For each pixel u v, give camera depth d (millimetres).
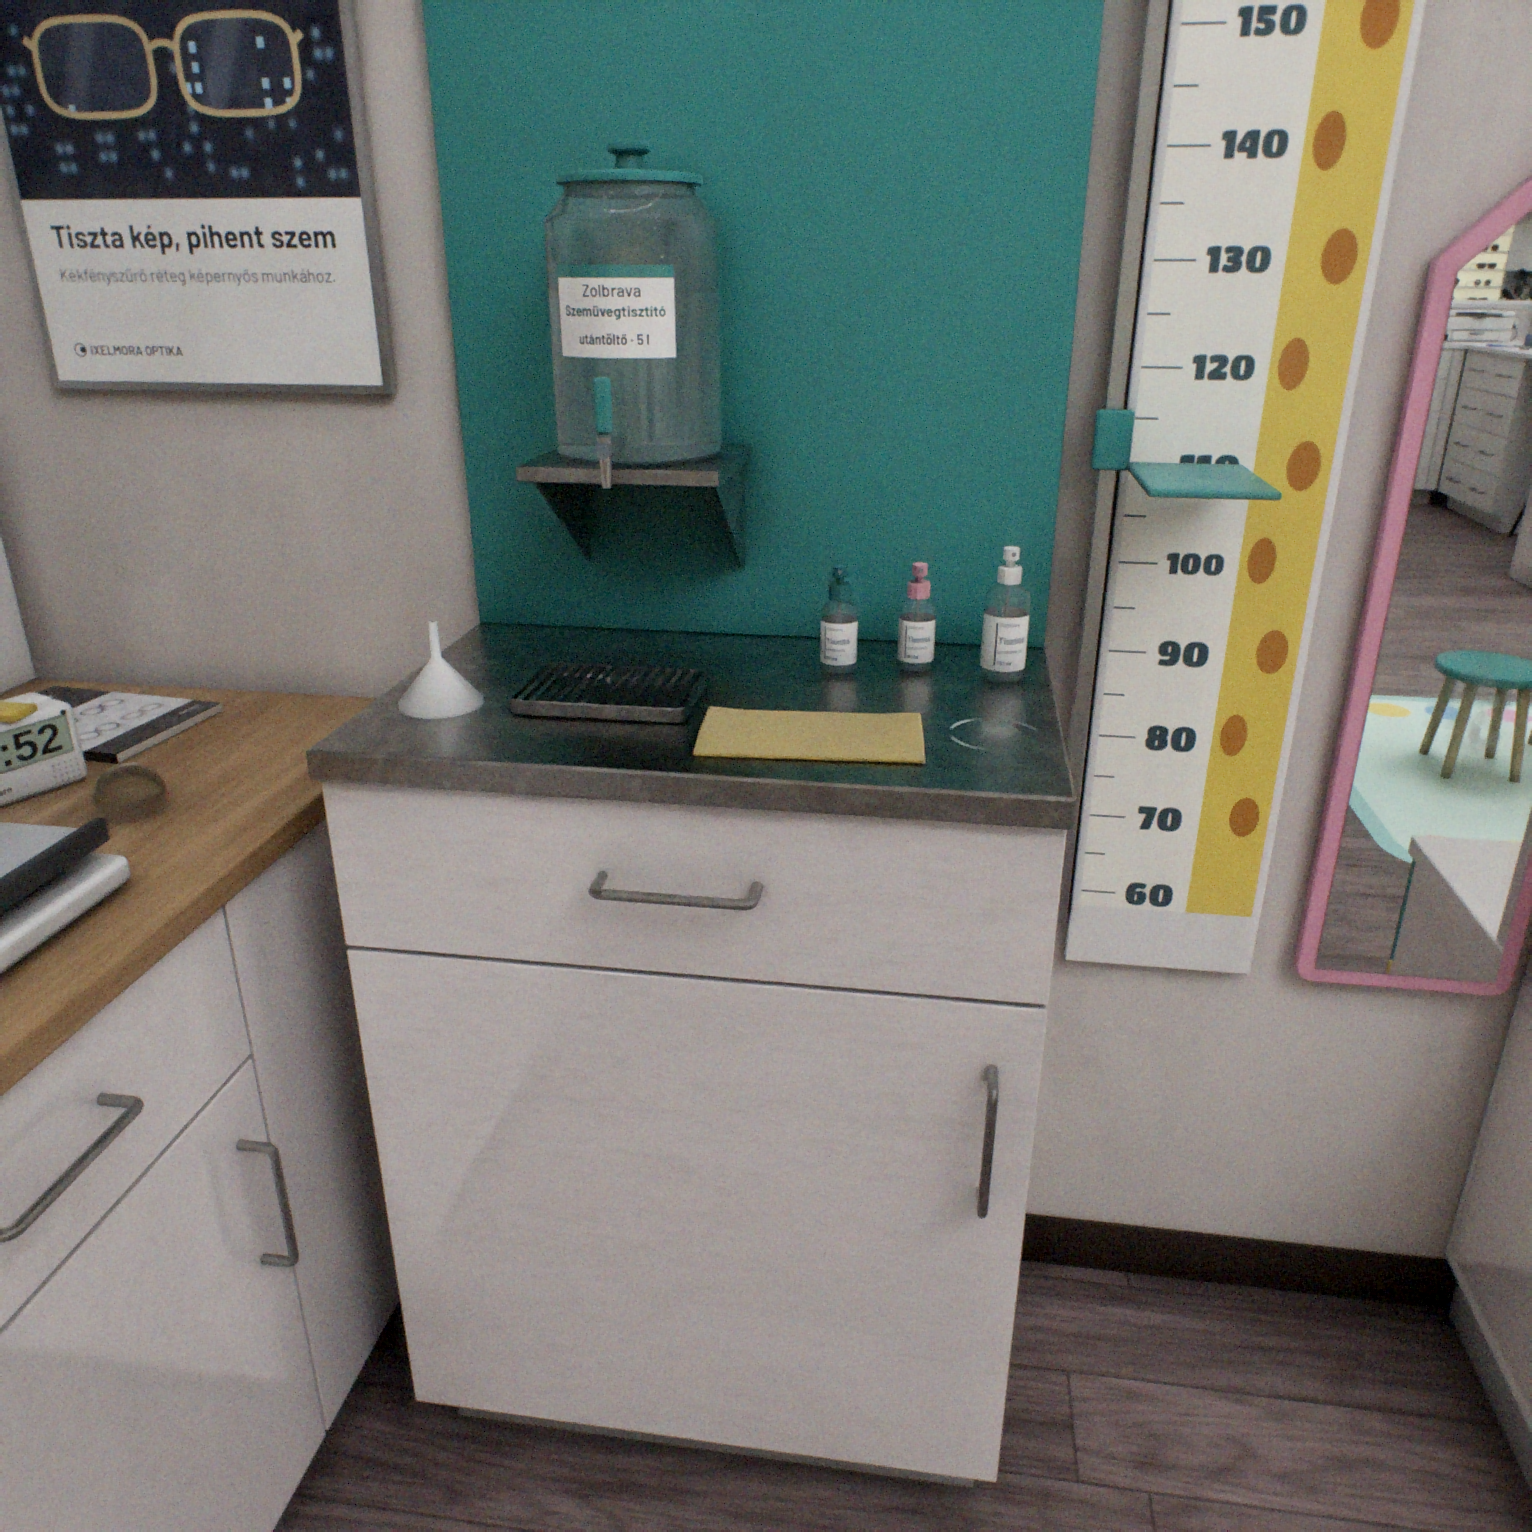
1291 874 1418
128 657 1547
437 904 1109
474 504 1375
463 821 1071
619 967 1105
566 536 1373
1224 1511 1349
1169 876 1420
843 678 1240
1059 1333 1574
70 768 1226
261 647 1512
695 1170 1182
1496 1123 1462
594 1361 1305
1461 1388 1498
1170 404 1224
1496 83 1098
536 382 1312
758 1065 1123
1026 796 968
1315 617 1302
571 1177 1210
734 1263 1221
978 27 1124
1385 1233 1588
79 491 1469
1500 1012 1444
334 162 1262
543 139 1218
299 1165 1241
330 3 1205
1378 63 1089
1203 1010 1504
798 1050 1110
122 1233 967
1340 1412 1466
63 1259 909
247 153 1272
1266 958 1464
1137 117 1124
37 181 1317
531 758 1037
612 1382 1313
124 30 1245
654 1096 1155
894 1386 1251
